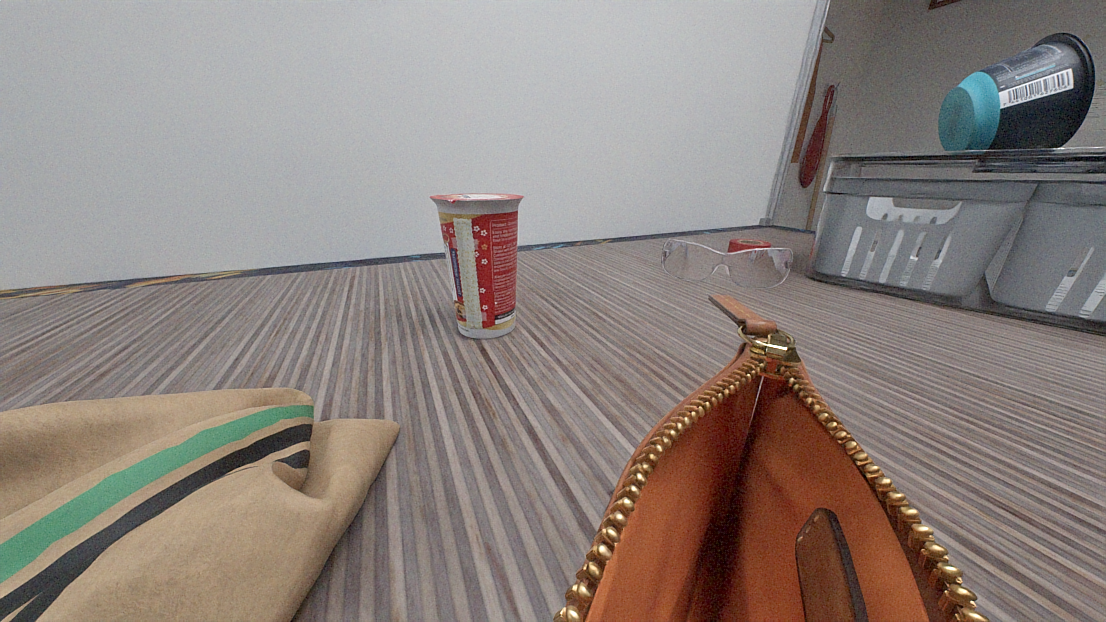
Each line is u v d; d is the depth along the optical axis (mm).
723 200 812
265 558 93
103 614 77
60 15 337
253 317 317
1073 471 163
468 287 257
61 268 393
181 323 303
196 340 274
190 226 427
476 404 203
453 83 495
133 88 371
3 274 376
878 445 176
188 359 247
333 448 139
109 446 117
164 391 212
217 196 428
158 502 103
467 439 177
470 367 241
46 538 88
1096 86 1188
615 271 472
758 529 91
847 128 1808
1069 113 306
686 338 285
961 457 170
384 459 156
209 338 278
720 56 673
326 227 488
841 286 419
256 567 92
